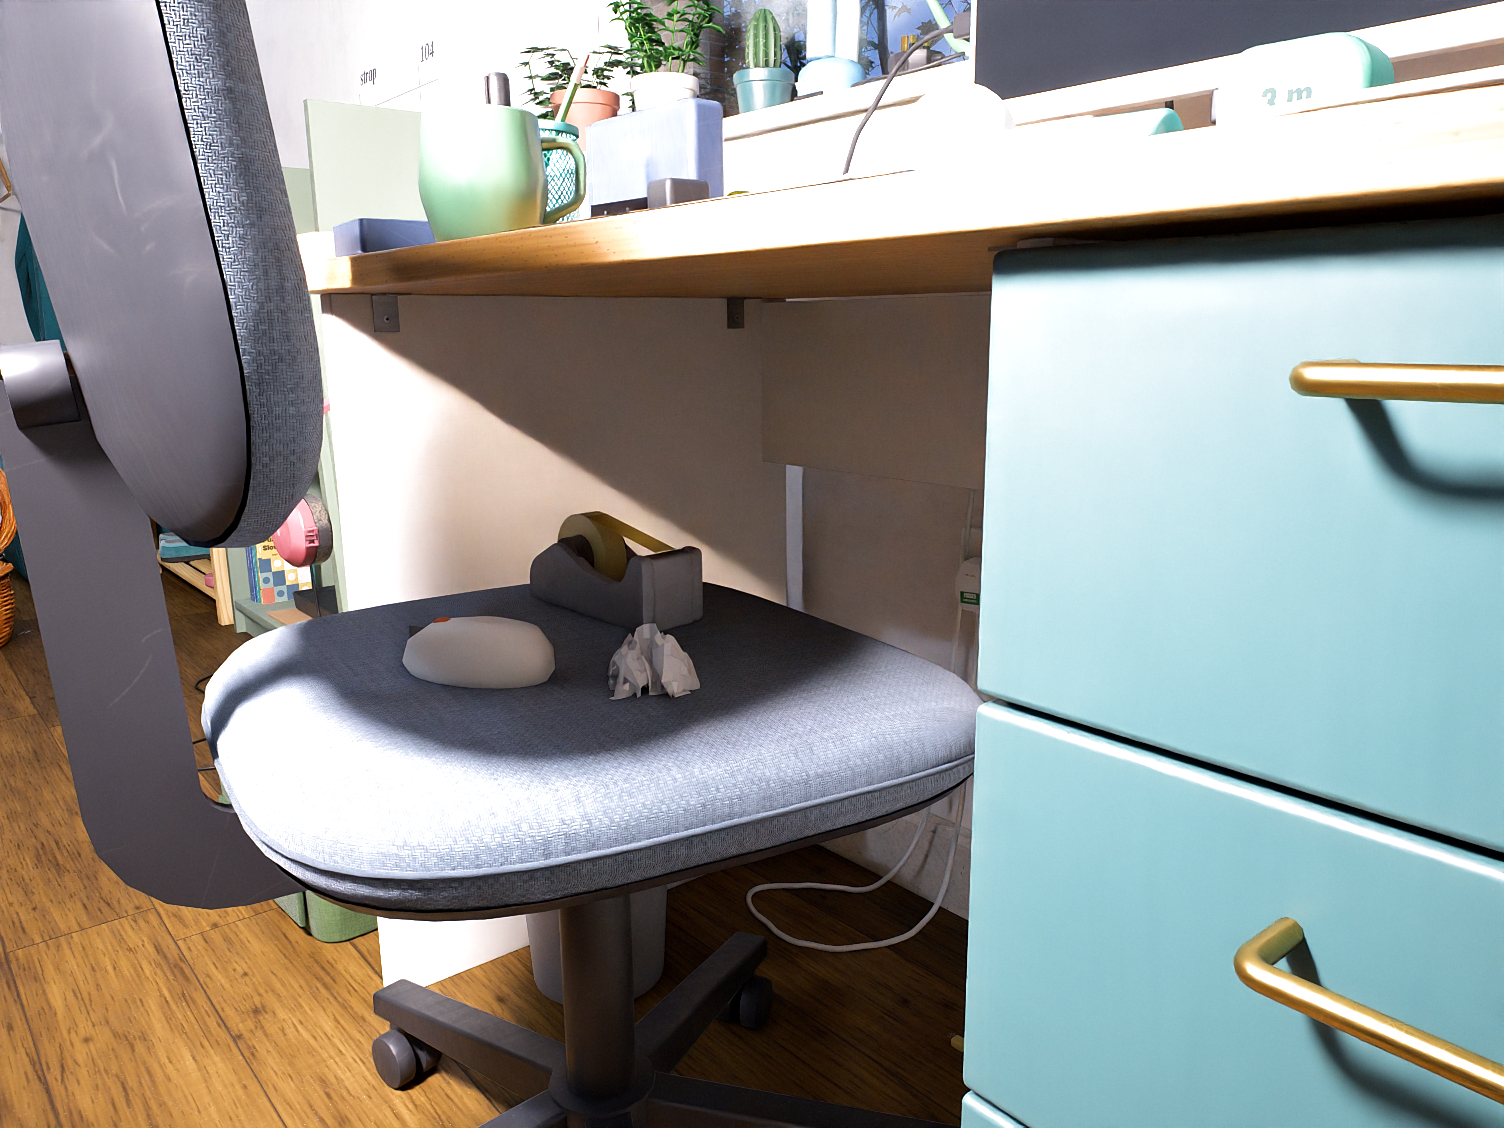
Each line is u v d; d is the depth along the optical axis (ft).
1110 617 1.341
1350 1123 1.203
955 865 4.238
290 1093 3.305
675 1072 3.382
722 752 1.880
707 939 4.115
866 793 1.949
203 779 5.631
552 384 3.774
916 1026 3.593
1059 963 1.481
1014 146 1.583
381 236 2.854
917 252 1.687
